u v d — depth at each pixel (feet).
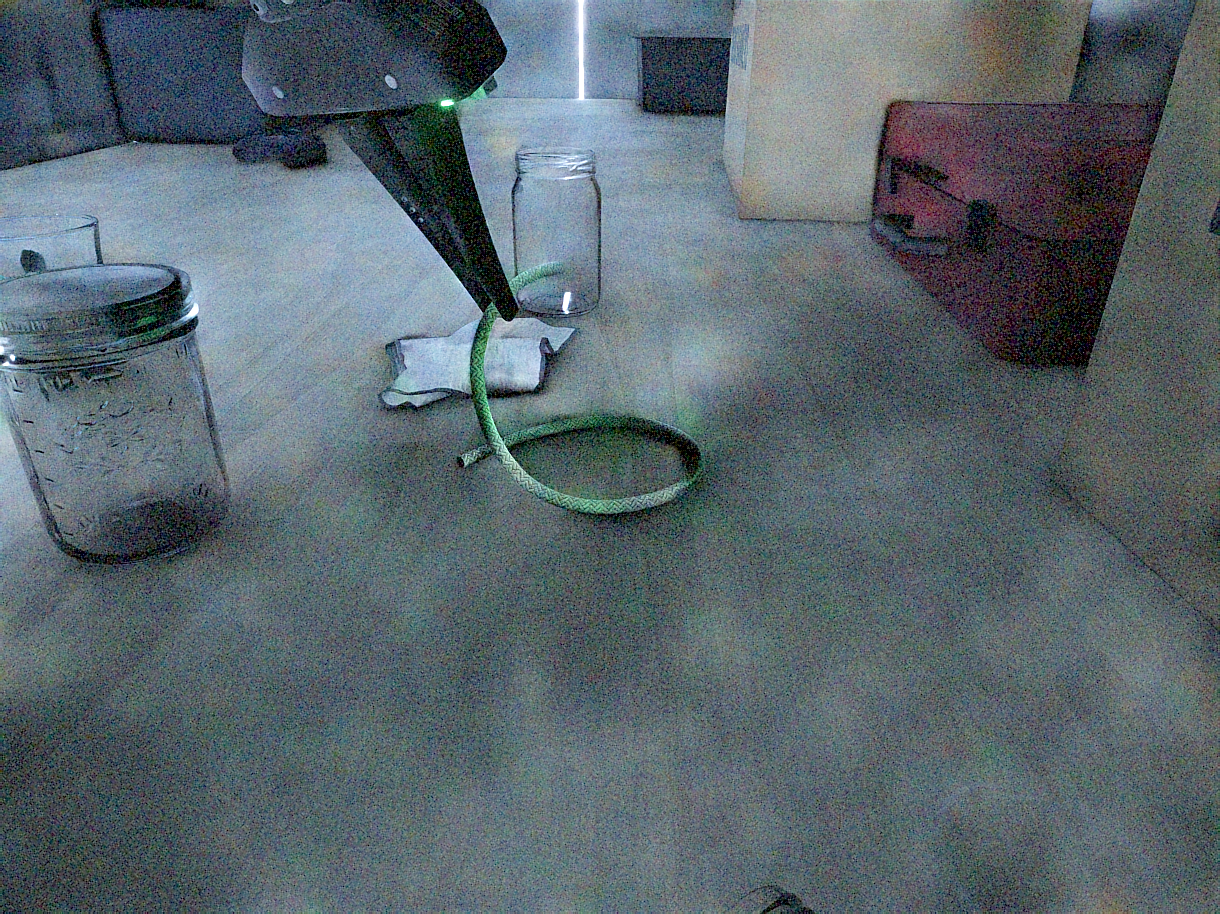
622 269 2.869
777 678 1.048
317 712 0.989
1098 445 1.386
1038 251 1.929
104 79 5.681
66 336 1.053
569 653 1.087
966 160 2.322
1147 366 1.267
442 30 0.983
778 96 3.435
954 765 0.925
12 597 1.184
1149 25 3.934
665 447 1.633
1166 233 1.222
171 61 5.623
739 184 3.748
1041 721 0.986
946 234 2.460
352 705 1.000
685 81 8.661
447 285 2.668
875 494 1.472
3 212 3.669
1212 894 0.788
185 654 1.079
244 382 1.916
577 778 0.904
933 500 1.455
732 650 1.095
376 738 0.953
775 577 1.244
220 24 5.513
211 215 3.648
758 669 1.063
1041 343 2.022
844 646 1.104
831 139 3.493
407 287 2.643
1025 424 1.745
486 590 1.208
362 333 2.235
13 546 1.301
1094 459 1.397
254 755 0.929
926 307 2.496
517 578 1.236
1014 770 0.919
